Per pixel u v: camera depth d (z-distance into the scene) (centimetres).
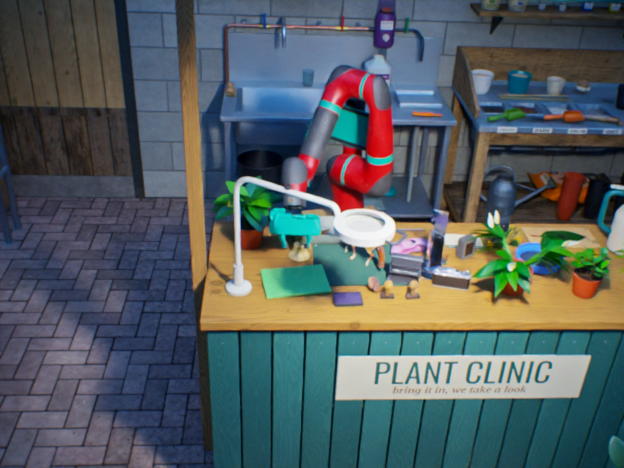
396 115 415.0
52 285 404.0
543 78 463.5
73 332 369.7
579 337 248.7
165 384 340.3
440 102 427.9
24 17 428.6
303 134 418.7
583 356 253.0
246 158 457.4
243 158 455.2
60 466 296.5
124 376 343.5
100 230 457.2
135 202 490.5
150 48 442.7
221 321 234.5
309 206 450.5
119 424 317.2
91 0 425.9
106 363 351.2
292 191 216.9
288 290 249.1
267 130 416.1
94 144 474.0
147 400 330.6
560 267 267.8
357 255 272.1
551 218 459.0
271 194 266.1
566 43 456.4
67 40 437.3
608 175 508.9
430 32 447.6
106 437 310.6
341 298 246.5
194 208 244.1
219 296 246.3
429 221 486.1
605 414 269.6
